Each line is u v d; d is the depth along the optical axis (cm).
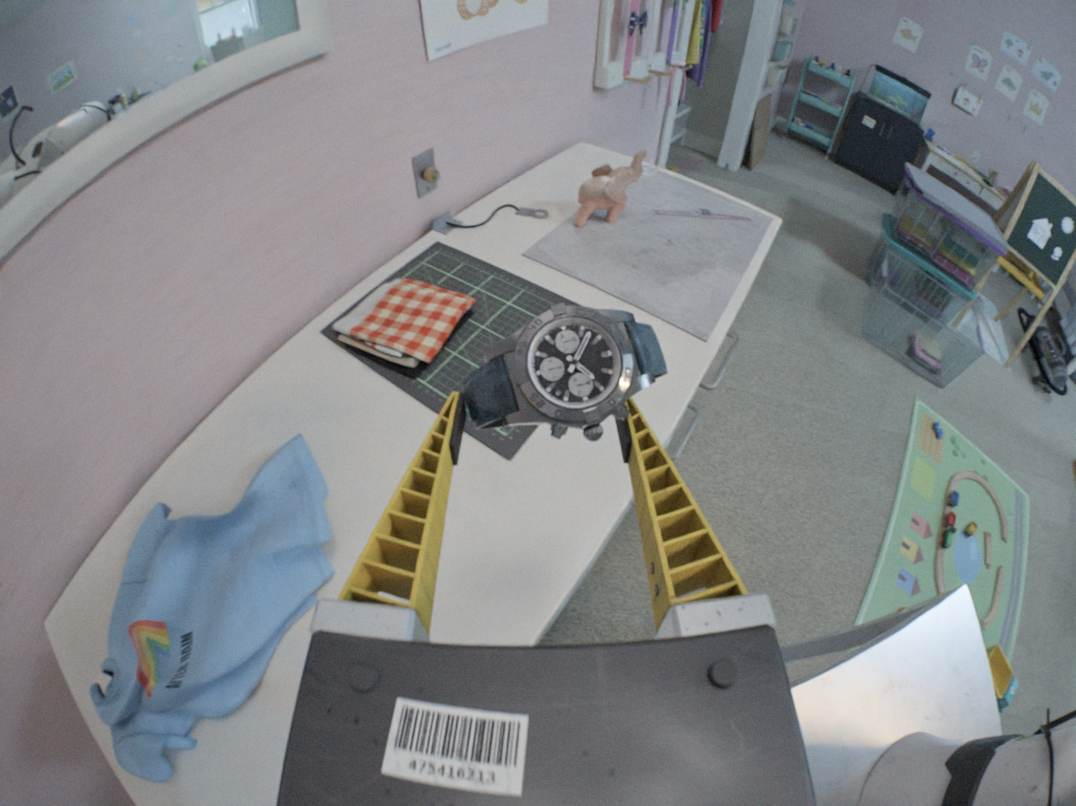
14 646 21.7
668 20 87.8
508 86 61.5
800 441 140.1
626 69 80.5
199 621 29.4
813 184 263.6
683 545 12.8
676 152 267.9
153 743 20.3
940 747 21.3
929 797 17.1
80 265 24.2
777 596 110.2
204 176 32.1
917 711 28.3
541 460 42.8
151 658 24.4
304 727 6.3
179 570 30.3
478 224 64.3
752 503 127.2
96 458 32.8
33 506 25.4
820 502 126.9
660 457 15.8
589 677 7.5
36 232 18.5
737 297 57.5
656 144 126.2
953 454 136.3
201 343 41.5
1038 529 113.1
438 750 6.3
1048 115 137.2
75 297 25.0
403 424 44.6
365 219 54.5
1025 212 123.3
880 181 279.7
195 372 42.3
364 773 5.7
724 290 57.8
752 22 175.6
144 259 30.6
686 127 267.3
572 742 6.5
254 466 40.9
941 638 32.6
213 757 23.7
